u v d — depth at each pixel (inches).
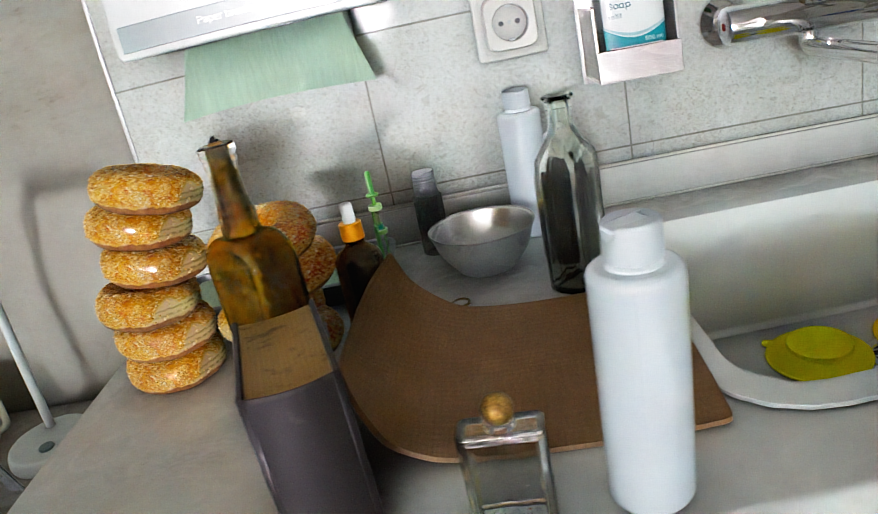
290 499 14.02
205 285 31.25
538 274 27.22
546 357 20.99
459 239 30.20
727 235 29.08
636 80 30.80
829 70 30.56
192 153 32.00
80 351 36.48
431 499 16.32
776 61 30.43
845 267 29.29
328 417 13.62
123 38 25.37
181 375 23.58
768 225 28.92
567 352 20.99
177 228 22.89
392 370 20.89
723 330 30.09
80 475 20.19
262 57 27.96
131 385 25.35
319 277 22.97
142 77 30.63
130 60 25.75
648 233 12.03
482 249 26.49
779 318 29.91
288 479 13.81
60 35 30.17
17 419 36.53
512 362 21.13
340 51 27.93
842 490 13.66
